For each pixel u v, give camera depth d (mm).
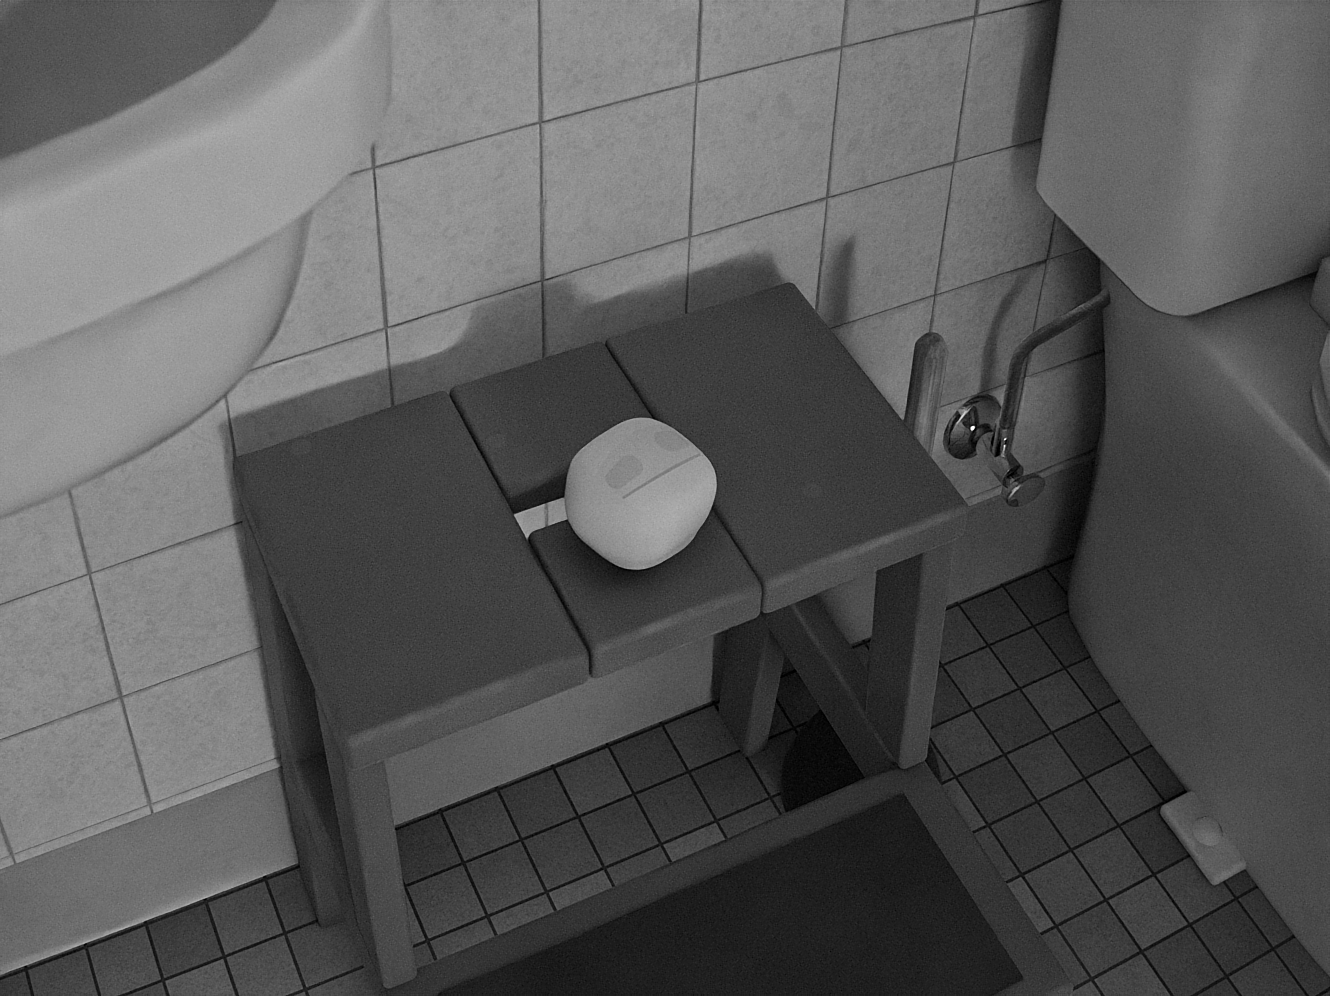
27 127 745
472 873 1353
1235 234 1107
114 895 1281
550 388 1090
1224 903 1350
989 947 1073
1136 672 1453
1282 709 1268
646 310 1187
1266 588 1215
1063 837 1392
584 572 985
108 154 503
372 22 567
